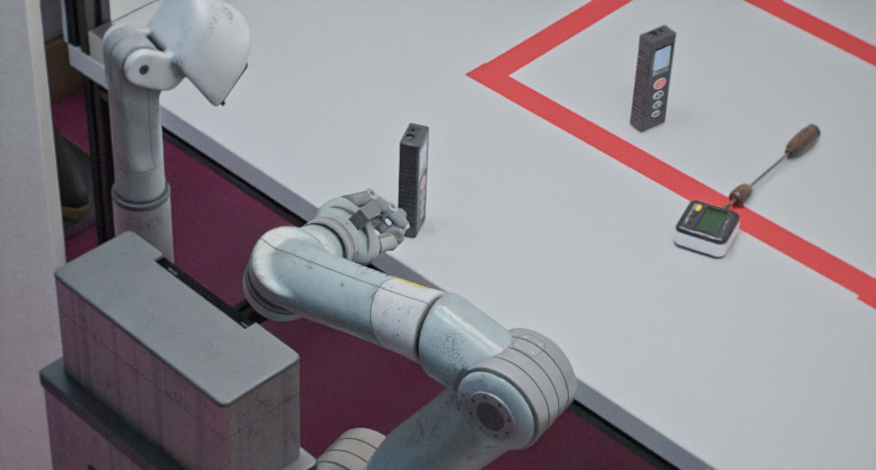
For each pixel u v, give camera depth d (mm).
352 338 3287
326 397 3180
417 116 2439
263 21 2584
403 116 2438
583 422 3157
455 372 1846
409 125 2212
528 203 2317
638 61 2381
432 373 1866
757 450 2027
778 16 2632
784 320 2178
